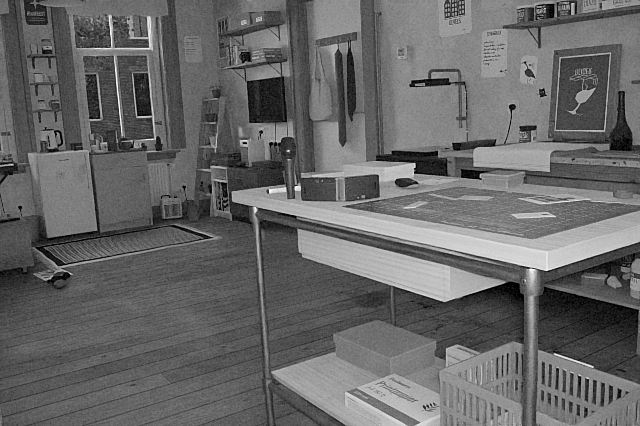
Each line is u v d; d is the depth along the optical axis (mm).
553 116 3536
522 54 3766
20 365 2949
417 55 4514
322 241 1798
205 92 7197
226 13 6867
